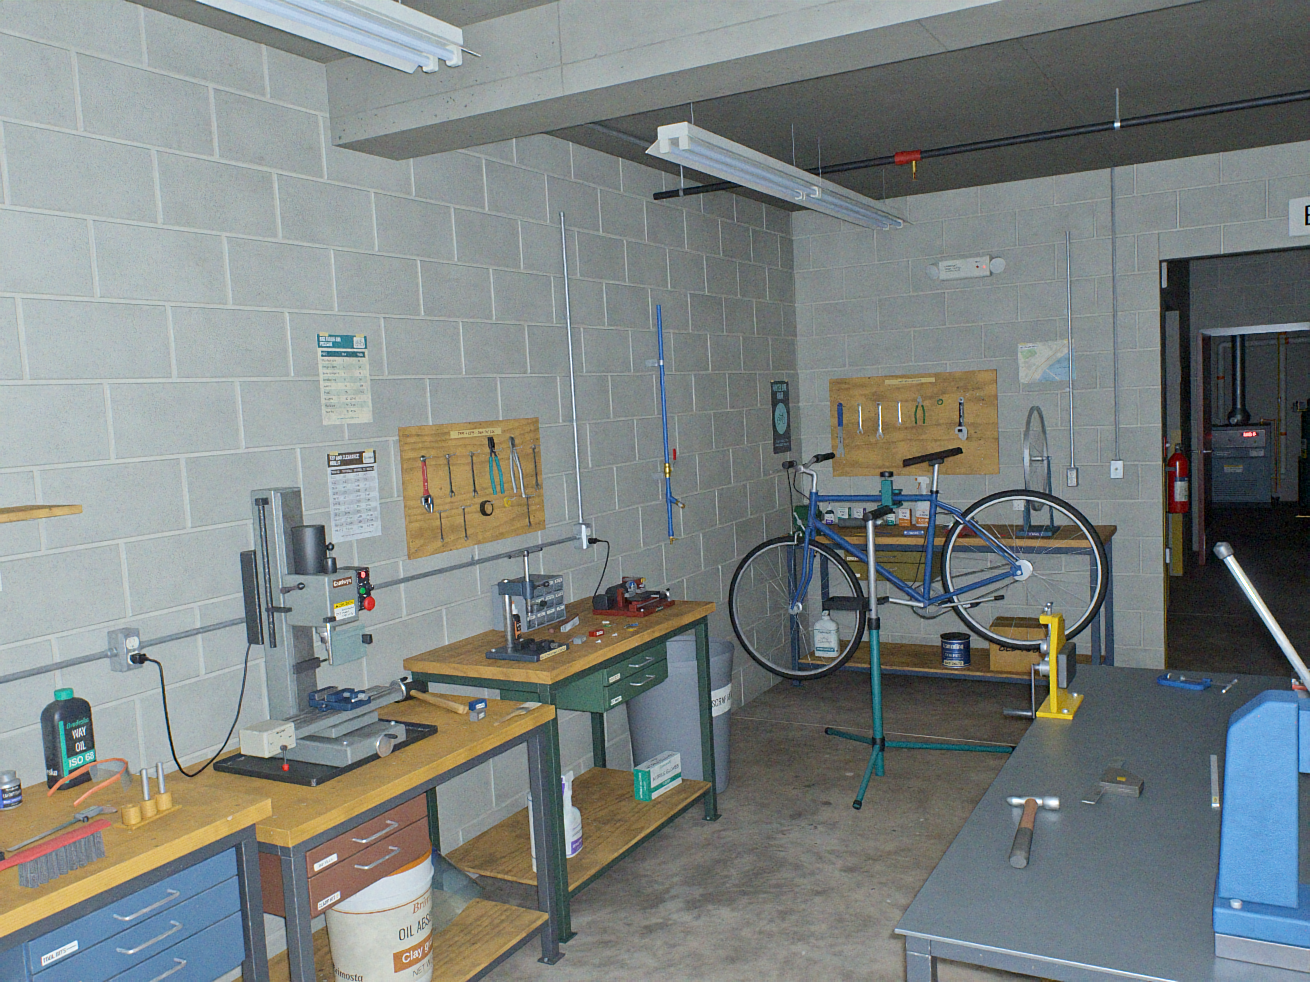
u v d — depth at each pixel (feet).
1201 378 31.292
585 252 15.584
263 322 10.605
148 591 9.510
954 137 16.334
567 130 14.643
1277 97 13.172
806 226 22.180
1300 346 45.229
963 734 17.829
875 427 21.871
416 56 8.491
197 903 7.565
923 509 21.231
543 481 14.665
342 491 11.490
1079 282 19.839
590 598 15.444
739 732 18.582
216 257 10.136
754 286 20.668
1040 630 19.227
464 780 13.211
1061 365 20.129
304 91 11.066
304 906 8.386
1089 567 20.269
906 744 15.822
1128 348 19.566
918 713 19.099
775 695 20.726
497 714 10.942
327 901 8.601
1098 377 19.866
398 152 11.841
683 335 18.168
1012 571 15.328
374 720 10.041
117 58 9.286
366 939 9.542
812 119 14.776
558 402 15.004
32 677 8.618
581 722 15.447
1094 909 5.873
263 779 9.355
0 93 8.419
